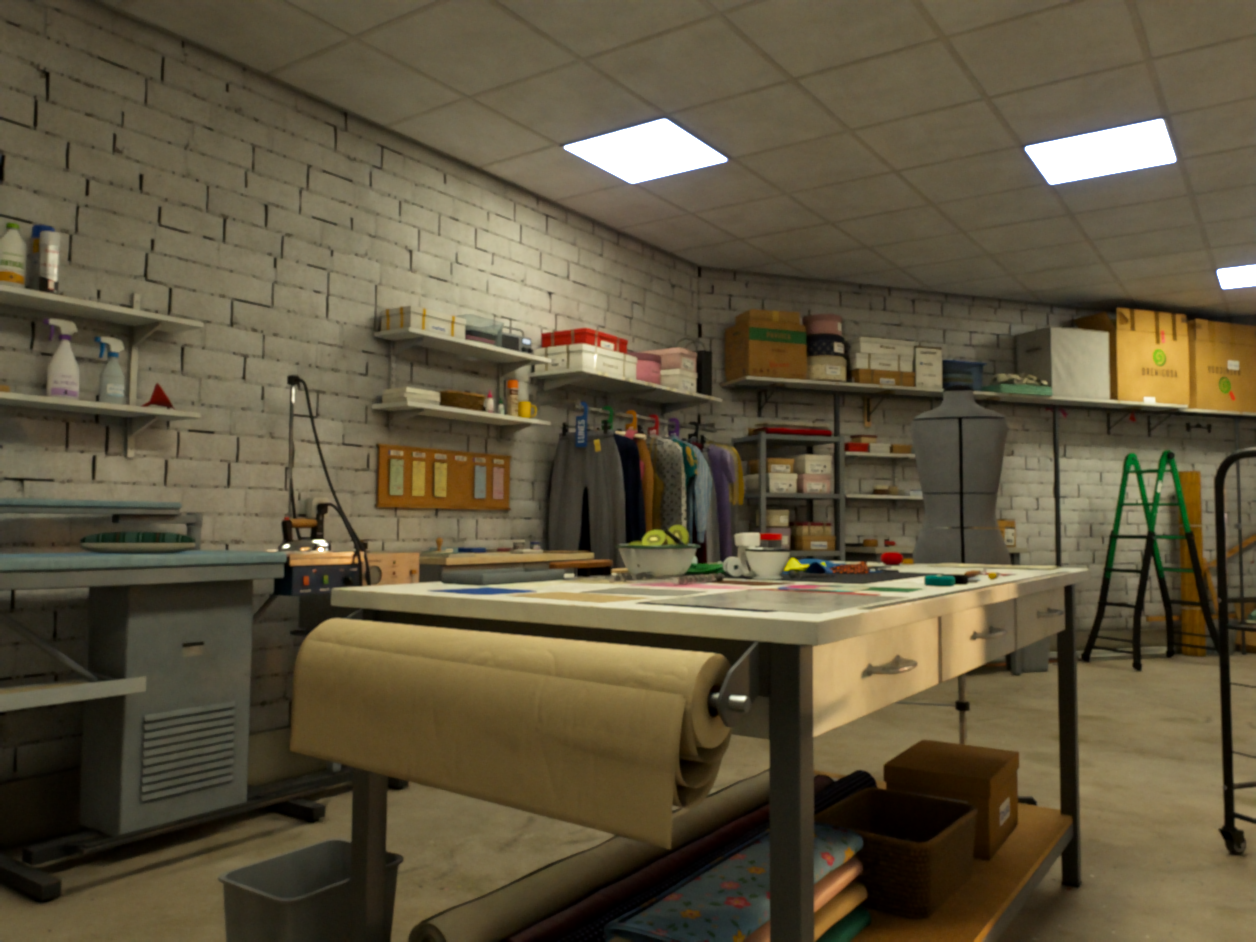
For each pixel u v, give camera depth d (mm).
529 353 4916
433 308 4585
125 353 3367
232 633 3133
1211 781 3898
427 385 4538
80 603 3220
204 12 3379
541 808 1262
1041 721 5080
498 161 4748
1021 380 7091
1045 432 7623
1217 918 2528
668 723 1165
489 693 1332
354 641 1527
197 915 2500
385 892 1918
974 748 2712
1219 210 5404
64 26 3230
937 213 5491
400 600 1650
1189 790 3762
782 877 1255
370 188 4296
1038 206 5359
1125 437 7907
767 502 6742
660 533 2151
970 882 2231
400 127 4351
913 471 7177
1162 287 7139
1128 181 4962
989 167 4783
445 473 4584
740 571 2238
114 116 3360
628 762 1189
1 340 3043
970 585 1981
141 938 2360
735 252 6304
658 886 1957
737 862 1796
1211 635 7201
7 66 3084
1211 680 6493
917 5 3299
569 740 1243
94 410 3162
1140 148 4514
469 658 1381
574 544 5011
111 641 2898
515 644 1362
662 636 1392
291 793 3112
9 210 3075
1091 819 3379
